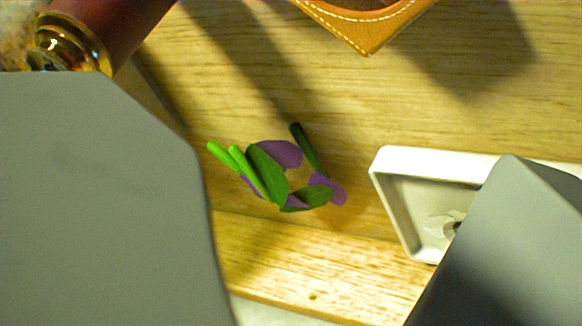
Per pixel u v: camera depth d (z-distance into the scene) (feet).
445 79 1.140
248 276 1.771
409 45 1.117
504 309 0.261
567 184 0.270
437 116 1.225
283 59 1.304
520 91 1.074
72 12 1.002
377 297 1.568
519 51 1.009
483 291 0.283
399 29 0.940
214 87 1.491
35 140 0.165
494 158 1.214
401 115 1.272
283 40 1.259
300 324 1.676
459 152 1.261
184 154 0.176
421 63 1.138
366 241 1.694
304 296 1.656
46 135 0.170
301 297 1.657
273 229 1.849
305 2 0.981
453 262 0.322
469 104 1.159
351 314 1.565
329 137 1.440
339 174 1.536
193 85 1.523
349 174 1.517
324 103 1.355
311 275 1.692
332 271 1.674
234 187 1.827
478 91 1.123
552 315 0.232
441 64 1.116
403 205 1.436
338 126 1.394
